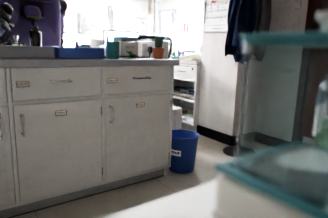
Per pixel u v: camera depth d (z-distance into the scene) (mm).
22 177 1522
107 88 1708
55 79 1529
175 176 2137
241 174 352
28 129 1496
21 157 1501
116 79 1731
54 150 1594
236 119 2823
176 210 421
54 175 1619
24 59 1406
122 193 1866
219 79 2899
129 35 3966
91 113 1679
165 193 1883
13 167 1488
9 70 1398
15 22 1957
